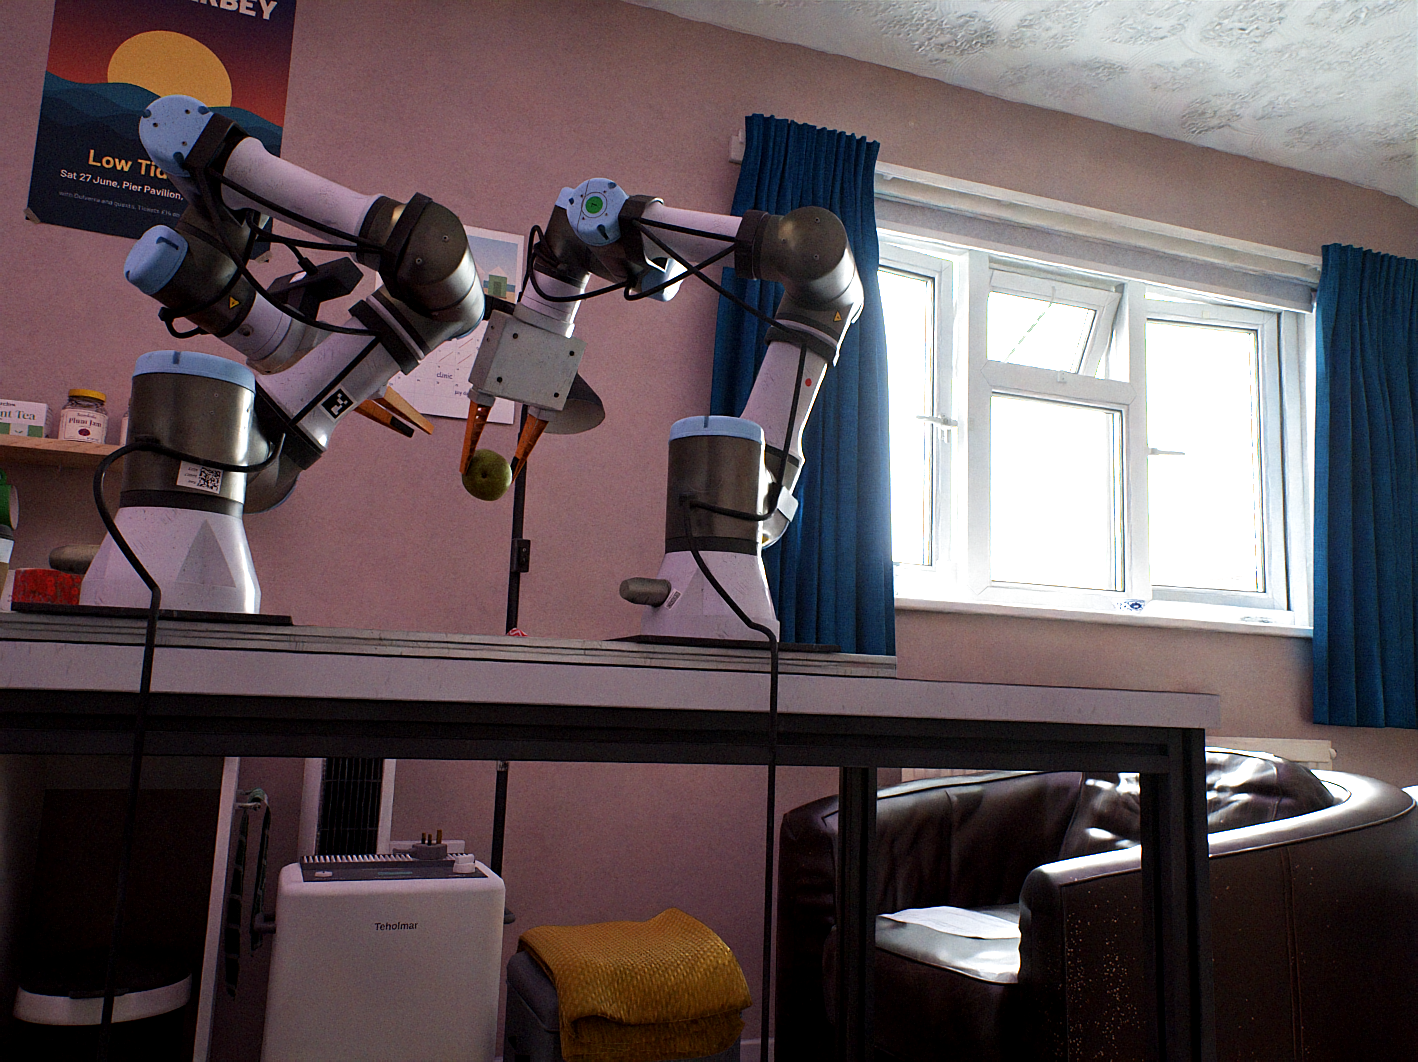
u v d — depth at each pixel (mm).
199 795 2154
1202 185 3241
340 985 1683
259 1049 2139
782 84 2795
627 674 941
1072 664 2889
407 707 892
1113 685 2925
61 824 2072
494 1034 1762
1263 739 2973
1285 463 3380
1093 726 1089
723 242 1121
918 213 2912
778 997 2166
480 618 2378
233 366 926
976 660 2791
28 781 1889
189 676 837
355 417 2339
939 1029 1742
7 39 2199
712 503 1033
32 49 2212
